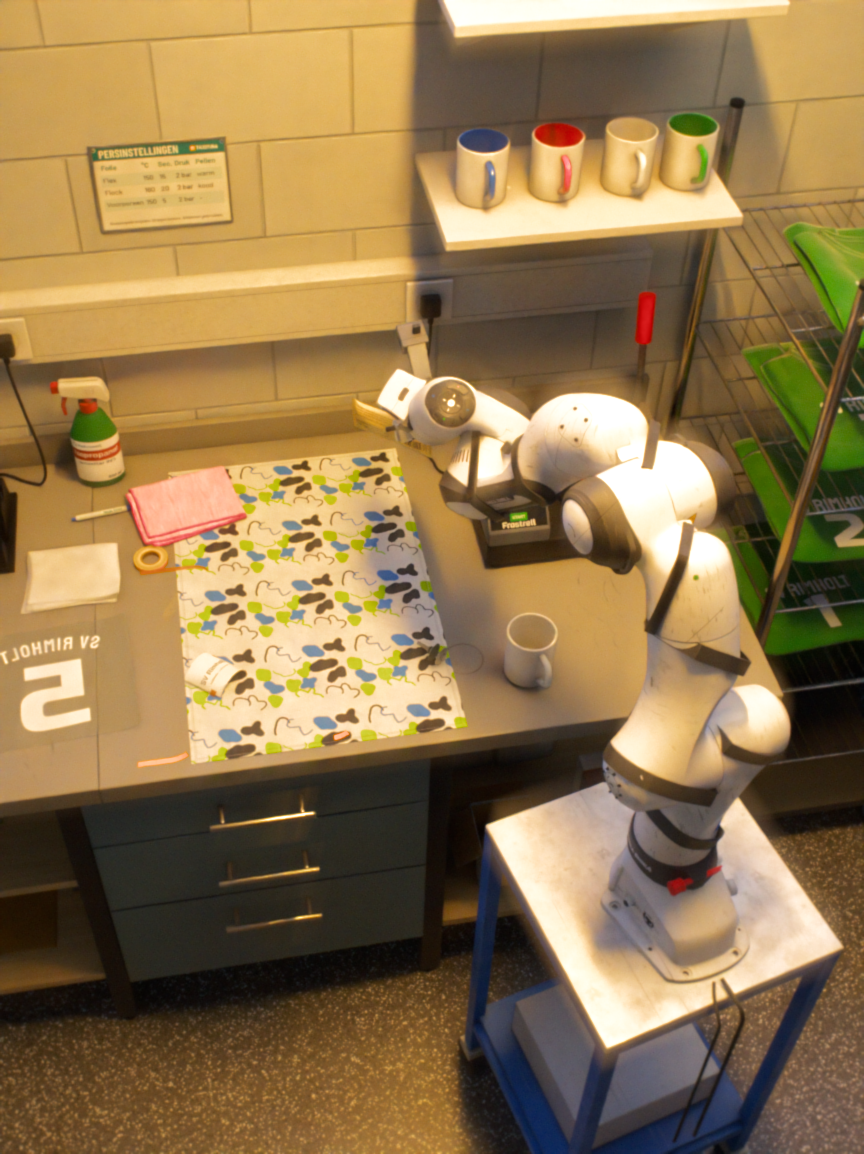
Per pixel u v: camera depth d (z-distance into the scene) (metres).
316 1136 2.498
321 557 2.399
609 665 2.237
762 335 2.548
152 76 2.084
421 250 2.396
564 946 1.883
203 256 2.326
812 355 2.495
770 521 2.533
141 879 2.270
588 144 2.284
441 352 2.566
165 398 2.528
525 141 2.279
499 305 2.446
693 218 2.127
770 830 2.976
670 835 1.766
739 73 2.259
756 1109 2.270
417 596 2.337
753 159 2.384
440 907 2.552
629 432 1.631
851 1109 2.548
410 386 2.030
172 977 2.713
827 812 3.011
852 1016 2.677
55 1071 2.576
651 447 1.620
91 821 2.128
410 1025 2.650
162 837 2.194
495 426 1.918
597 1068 1.839
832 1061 2.612
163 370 2.481
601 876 1.962
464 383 1.894
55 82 2.064
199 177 2.213
